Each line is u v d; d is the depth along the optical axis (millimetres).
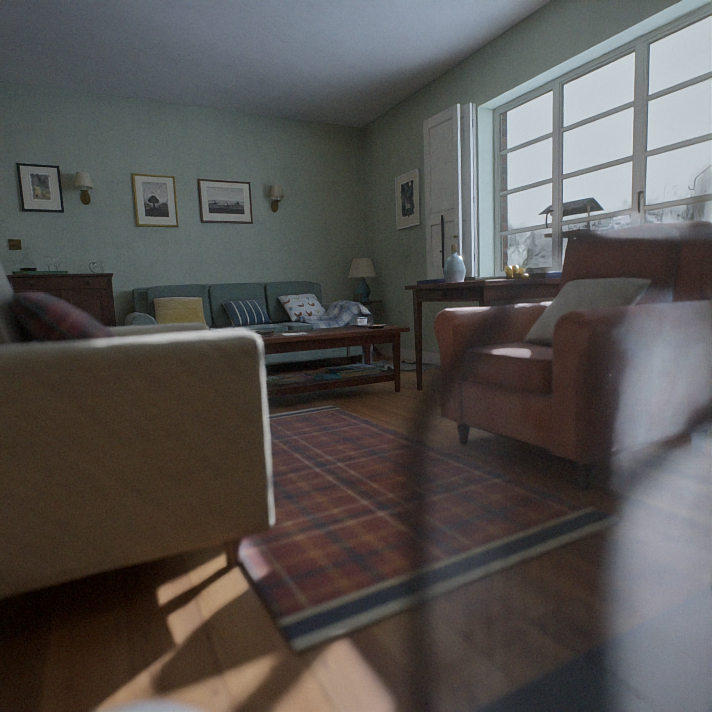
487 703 814
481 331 270
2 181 4055
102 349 1022
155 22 3252
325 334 3079
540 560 1242
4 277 1232
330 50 3720
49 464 993
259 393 1178
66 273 4036
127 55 3668
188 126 4661
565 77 3335
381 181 5214
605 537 1342
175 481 1112
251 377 1165
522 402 1791
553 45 3208
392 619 1041
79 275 3964
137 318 3737
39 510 994
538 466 1894
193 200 4739
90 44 3491
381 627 1018
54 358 979
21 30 3280
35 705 855
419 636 268
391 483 1772
